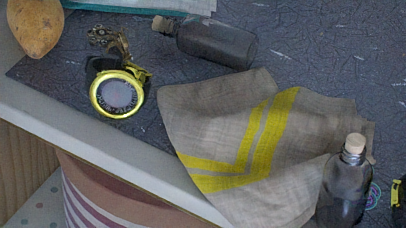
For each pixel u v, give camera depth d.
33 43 0.936
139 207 1.109
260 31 1.015
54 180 1.352
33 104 0.932
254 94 0.935
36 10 0.947
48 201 1.326
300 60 0.988
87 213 1.189
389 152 0.908
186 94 0.929
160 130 0.913
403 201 0.868
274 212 0.834
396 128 0.930
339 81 0.970
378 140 0.918
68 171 1.162
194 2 1.030
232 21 1.024
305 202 0.841
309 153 0.879
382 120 0.936
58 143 0.921
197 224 1.120
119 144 0.902
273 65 0.981
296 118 0.865
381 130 0.927
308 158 0.878
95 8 1.025
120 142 0.904
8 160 1.242
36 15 0.944
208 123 0.856
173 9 1.022
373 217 0.854
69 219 1.262
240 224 0.837
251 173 0.856
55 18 0.953
